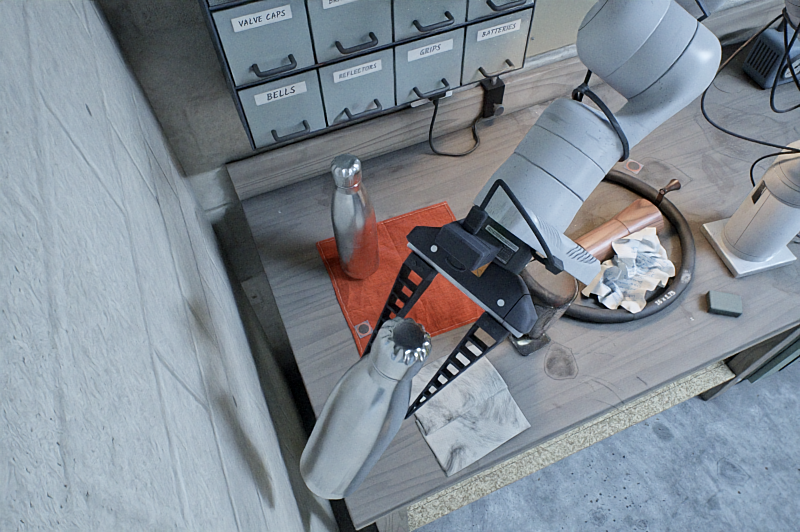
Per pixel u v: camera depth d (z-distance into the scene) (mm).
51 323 234
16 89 297
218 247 1090
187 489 334
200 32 807
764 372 1610
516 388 845
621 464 1646
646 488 1607
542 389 843
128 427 277
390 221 1030
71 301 264
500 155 1118
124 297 351
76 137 377
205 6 628
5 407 179
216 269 915
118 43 753
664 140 1131
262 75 696
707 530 1543
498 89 1098
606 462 1650
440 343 890
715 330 892
